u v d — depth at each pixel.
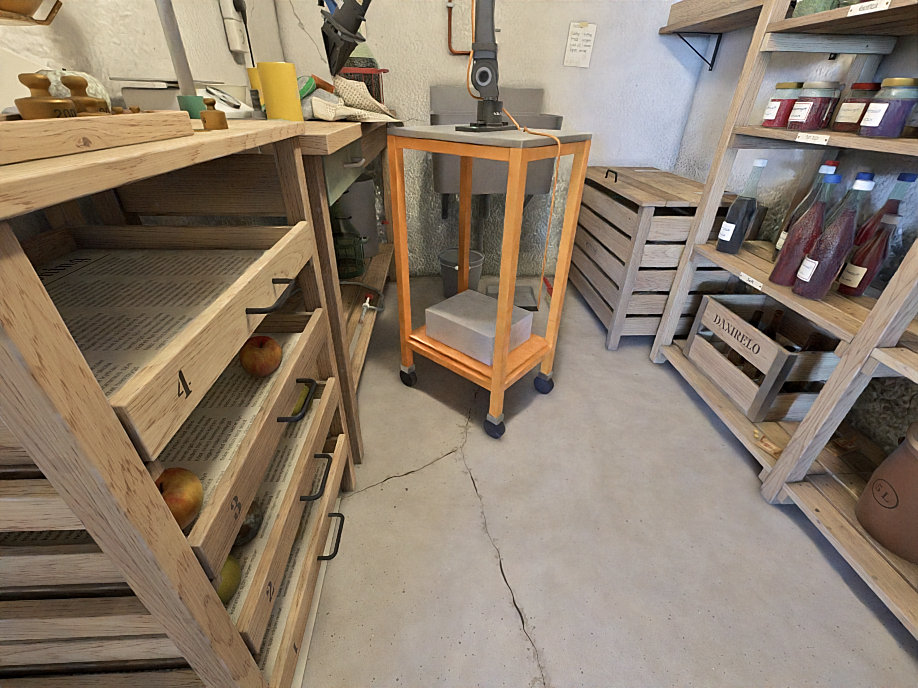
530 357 1.282
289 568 0.739
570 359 1.661
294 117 0.924
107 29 0.837
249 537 0.588
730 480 1.145
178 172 0.751
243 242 0.707
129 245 0.701
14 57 0.441
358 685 0.732
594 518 1.033
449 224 2.254
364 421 1.324
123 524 0.295
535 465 1.178
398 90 1.910
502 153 0.862
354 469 1.154
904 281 0.762
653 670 0.760
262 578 0.514
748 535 1.000
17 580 0.389
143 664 0.487
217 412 0.597
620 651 0.785
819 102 0.962
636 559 0.943
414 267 2.375
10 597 0.399
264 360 0.645
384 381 1.512
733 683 0.745
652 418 1.362
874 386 1.169
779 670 0.763
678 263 1.536
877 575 0.830
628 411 1.391
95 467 0.266
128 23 0.898
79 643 0.459
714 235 1.484
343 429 0.970
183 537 0.357
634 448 1.243
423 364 1.611
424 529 0.998
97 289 0.557
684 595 0.876
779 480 1.045
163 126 0.372
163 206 0.781
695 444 1.262
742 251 1.324
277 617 0.670
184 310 0.508
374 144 1.521
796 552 0.964
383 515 1.030
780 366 1.114
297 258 0.645
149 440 0.310
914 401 1.072
